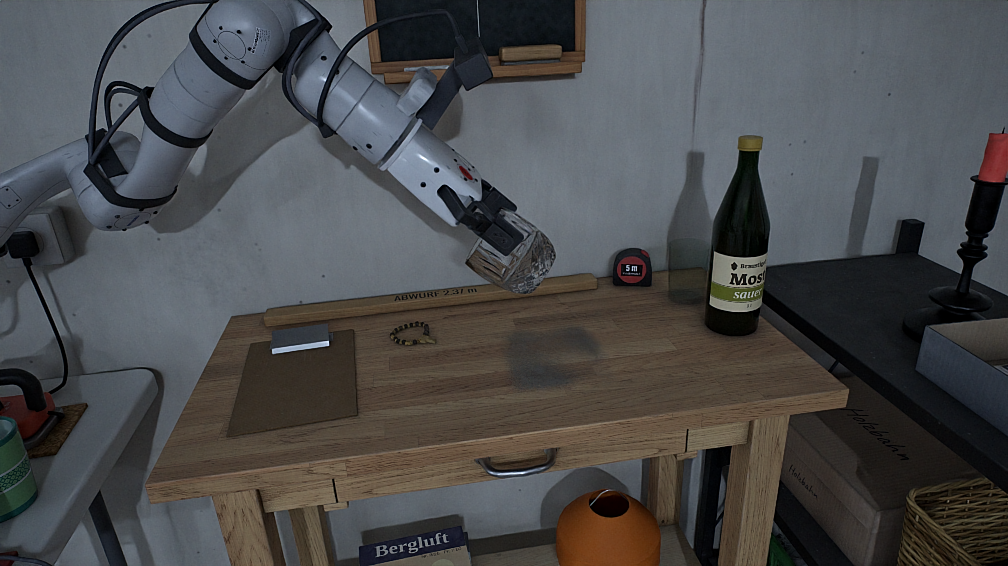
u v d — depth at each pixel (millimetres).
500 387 915
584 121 1157
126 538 1336
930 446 1158
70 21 971
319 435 829
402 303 1153
